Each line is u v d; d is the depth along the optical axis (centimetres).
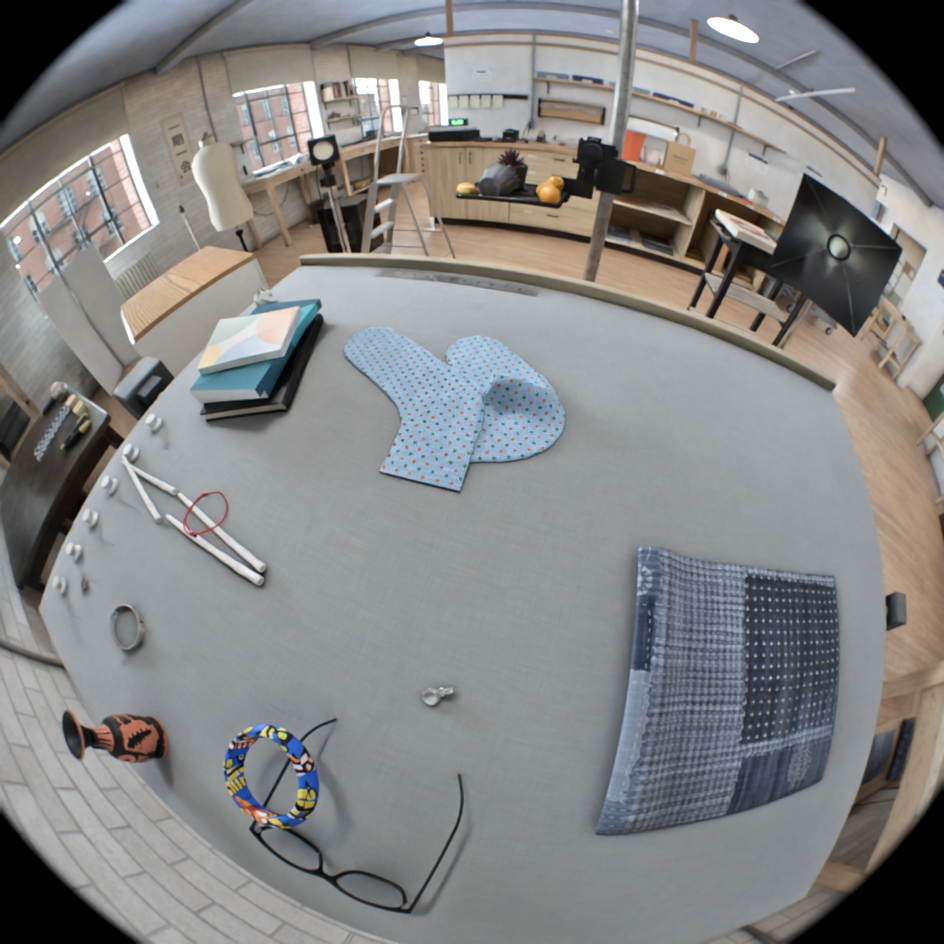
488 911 10.9
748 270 240.7
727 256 244.0
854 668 16.8
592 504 30.6
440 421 35.7
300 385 40.9
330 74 248.7
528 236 283.1
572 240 280.2
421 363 41.5
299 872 12.2
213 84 131.9
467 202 275.7
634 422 35.9
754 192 171.3
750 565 25.9
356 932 17.1
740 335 43.7
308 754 16.5
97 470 146.5
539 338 44.4
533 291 51.8
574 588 26.4
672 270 253.4
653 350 43.3
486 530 29.6
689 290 232.1
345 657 23.7
